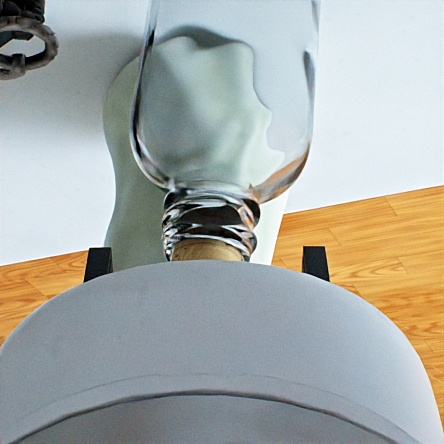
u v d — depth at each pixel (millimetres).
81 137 386
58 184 410
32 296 2102
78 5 334
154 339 179
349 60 342
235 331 180
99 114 375
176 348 176
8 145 394
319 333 184
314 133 373
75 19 339
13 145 393
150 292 190
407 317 2037
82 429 145
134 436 141
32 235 440
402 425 174
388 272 1919
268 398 148
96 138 386
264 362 174
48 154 396
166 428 141
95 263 226
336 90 354
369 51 338
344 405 151
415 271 1909
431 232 1810
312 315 187
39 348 187
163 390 148
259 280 193
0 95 372
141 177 330
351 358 182
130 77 343
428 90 350
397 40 333
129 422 144
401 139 371
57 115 377
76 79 361
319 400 150
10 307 2144
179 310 184
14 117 380
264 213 336
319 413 148
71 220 429
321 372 175
